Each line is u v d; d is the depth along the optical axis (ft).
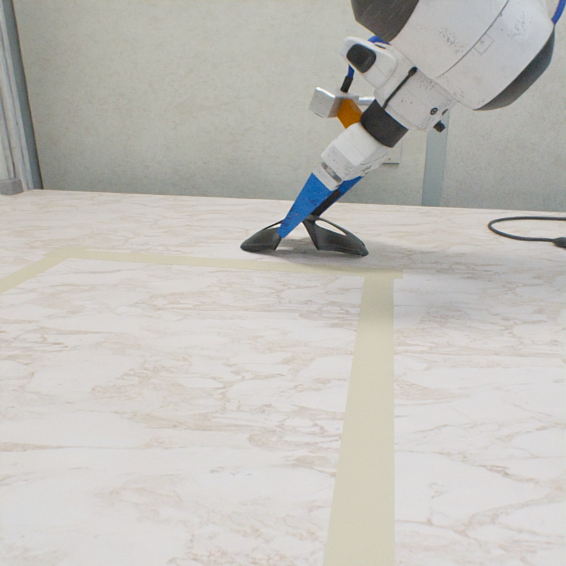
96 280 1.884
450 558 0.785
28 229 2.535
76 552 0.794
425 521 0.851
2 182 3.282
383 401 1.170
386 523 0.846
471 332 1.496
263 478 0.943
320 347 1.410
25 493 0.908
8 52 3.164
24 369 1.300
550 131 3.191
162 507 0.878
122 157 3.668
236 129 3.453
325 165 1.900
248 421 1.102
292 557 0.786
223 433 1.064
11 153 3.333
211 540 0.815
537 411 1.137
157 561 0.779
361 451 1.012
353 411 1.135
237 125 3.442
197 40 3.304
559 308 1.656
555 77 3.087
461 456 0.999
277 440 1.043
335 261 2.088
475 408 1.147
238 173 3.553
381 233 2.477
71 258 2.119
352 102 1.980
